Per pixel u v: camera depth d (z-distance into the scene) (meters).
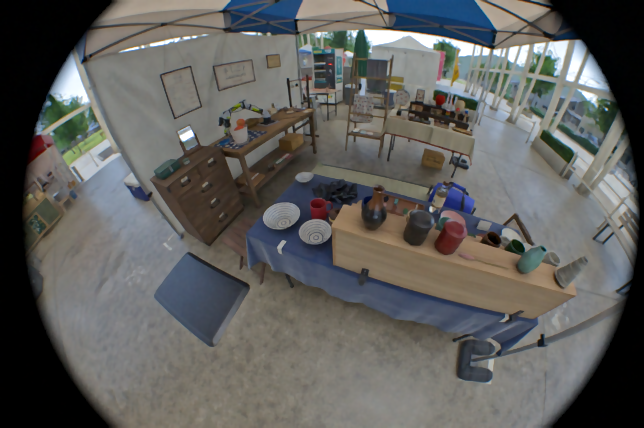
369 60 2.136
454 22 1.424
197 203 1.437
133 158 1.107
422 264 0.557
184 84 1.248
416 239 0.516
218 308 1.245
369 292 0.806
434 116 2.224
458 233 0.450
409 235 0.527
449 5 1.163
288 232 0.923
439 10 1.323
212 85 1.632
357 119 2.767
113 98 0.749
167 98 1.159
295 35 2.306
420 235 0.502
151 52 0.836
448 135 2.077
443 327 0.751
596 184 1.929
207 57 1.358
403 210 0.988
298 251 0.842
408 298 0.699
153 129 1.212
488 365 0.844
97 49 0.433
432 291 0.639
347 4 1.636
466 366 0.848
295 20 2.099
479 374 0.774
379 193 0.492
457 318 0.661
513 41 0.932
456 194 1.713
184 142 1.403
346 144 2.968
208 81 1.528
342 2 1.597
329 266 0.785
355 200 1.081
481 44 1.461
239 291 1.362
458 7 1.137
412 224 0.496
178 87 1.208
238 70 1.730
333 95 5.261
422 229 0.481
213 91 1.670
